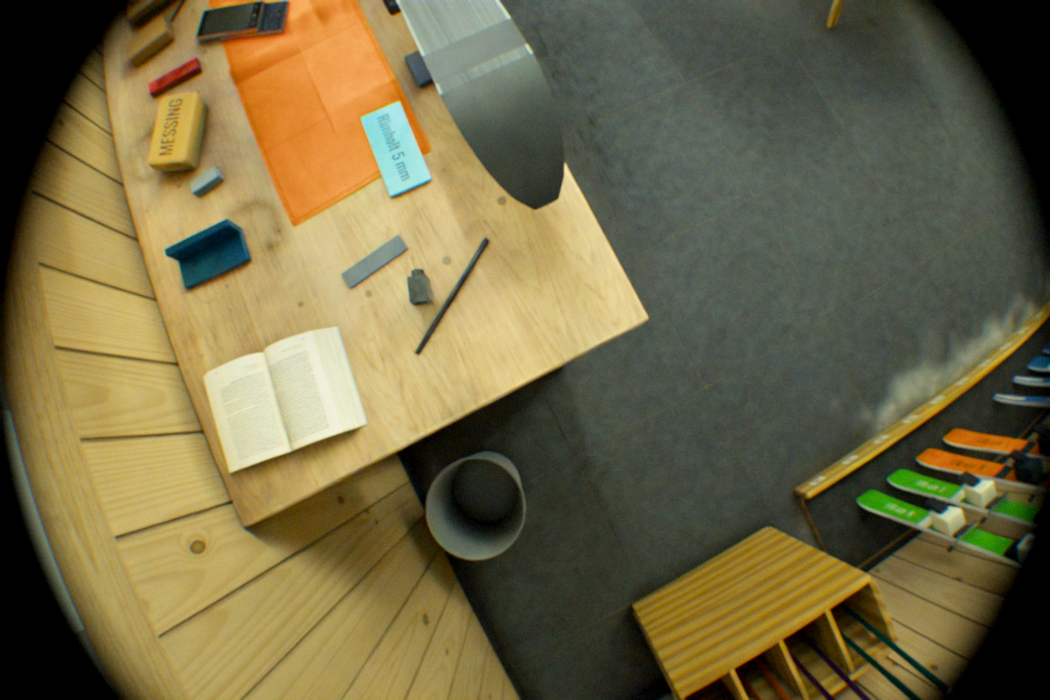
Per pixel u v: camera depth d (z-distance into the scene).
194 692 0.408
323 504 0.877
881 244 1.601
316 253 0.661
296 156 0.676
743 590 1.203
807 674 0.987
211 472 0.614
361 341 0.648
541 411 1.533
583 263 0.662
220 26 0.686
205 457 0.617
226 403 0.618
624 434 1.527
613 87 1.657
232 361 0.620
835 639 0.977
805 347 1.560
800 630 1.087
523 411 1.533
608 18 1.689
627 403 1.537
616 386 1.543
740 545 1.447
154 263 0.660
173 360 0.641
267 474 0.628
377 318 0.652
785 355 1.556
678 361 1.553
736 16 1.697
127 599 0.392
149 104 0.689
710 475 1.514
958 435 1.457
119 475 0.458
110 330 0.536
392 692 0.762
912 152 1.643
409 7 0.519
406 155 0.670
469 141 0.521
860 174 1.630
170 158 0.636
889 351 1.560
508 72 0.518
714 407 1.537
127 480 0.466
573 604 1.469
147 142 0.681
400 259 0.661
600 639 1.457
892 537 1.457
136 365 0.560
